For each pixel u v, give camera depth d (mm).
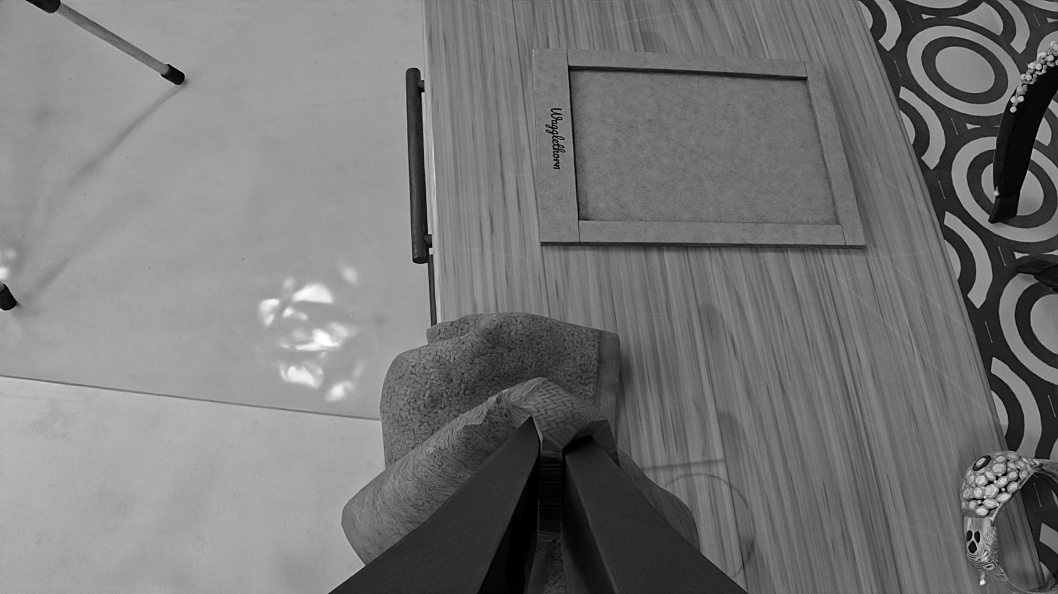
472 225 404
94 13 1365
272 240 1215
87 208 1210
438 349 349
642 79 447
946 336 402
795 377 386
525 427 118
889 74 468
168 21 1369
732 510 358
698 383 381
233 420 365
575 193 410
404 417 348
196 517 346
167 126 1281
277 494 353
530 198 413
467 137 424
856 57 473
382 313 1183
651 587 76
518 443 112
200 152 1266
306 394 1125
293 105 1316
